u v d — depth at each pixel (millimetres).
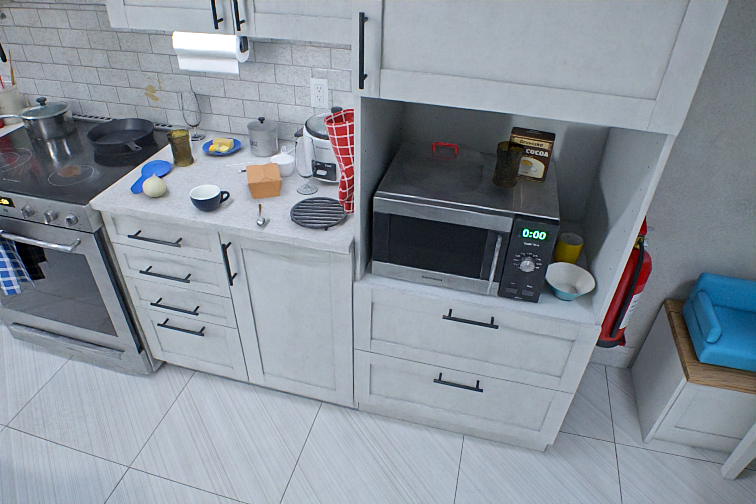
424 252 1498
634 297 1629
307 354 1845
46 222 1701
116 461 1844
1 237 1711
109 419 1991
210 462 1858
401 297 1552
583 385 2194
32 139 2009
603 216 1567
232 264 1658
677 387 1748
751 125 1561
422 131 1850
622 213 1359
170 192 1677
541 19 1018
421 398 1826
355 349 1748
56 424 1960
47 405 2030
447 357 1655
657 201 1792
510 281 1469
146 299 1905
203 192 1612
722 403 1740
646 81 1033
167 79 2006
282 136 2026
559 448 1939
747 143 1596
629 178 1345
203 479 1802
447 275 1516
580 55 1038
